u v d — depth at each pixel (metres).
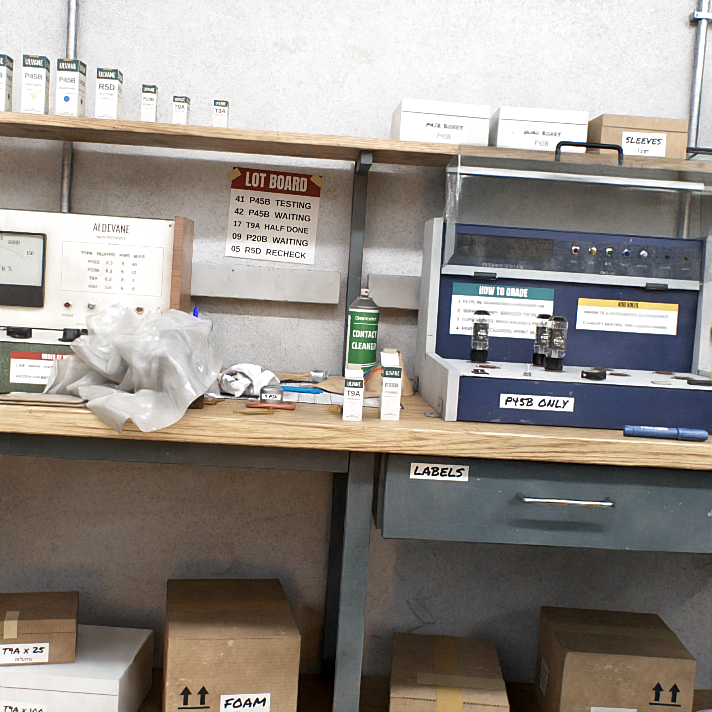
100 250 1.774
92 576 2.158
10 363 1.487
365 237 2.125
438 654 1.926
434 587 2.200
